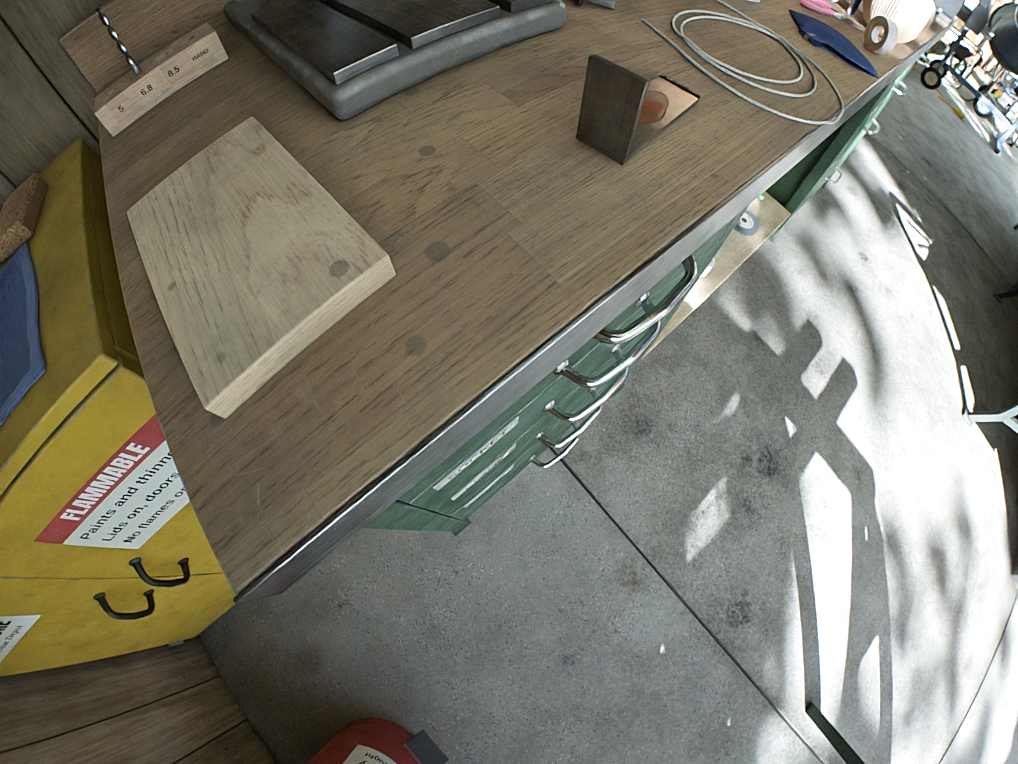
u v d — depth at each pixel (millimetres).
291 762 791
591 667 900
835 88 302
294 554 164
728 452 1085
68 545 321
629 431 1107
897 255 1370
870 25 346
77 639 435
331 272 192
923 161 1662
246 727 787
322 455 180
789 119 275
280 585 182
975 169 1733
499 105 265
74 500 297
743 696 857
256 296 188
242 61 309
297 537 167
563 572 982
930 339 1229
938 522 987
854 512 1015
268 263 195
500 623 939
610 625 936
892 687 819
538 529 1019
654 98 265
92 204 331
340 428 184
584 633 930
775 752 792
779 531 1006
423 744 720
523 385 219
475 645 920
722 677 878
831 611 920
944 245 1422
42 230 297
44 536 283
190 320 184
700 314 1236
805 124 275
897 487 1036
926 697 789
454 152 246
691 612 945
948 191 1587
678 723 842
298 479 176
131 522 391
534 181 237
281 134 259
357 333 201
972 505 998
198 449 179
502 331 201
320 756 647
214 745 657
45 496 263
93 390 257
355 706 857
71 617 393
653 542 1005
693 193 237
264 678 868
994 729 689
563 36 306
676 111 260
